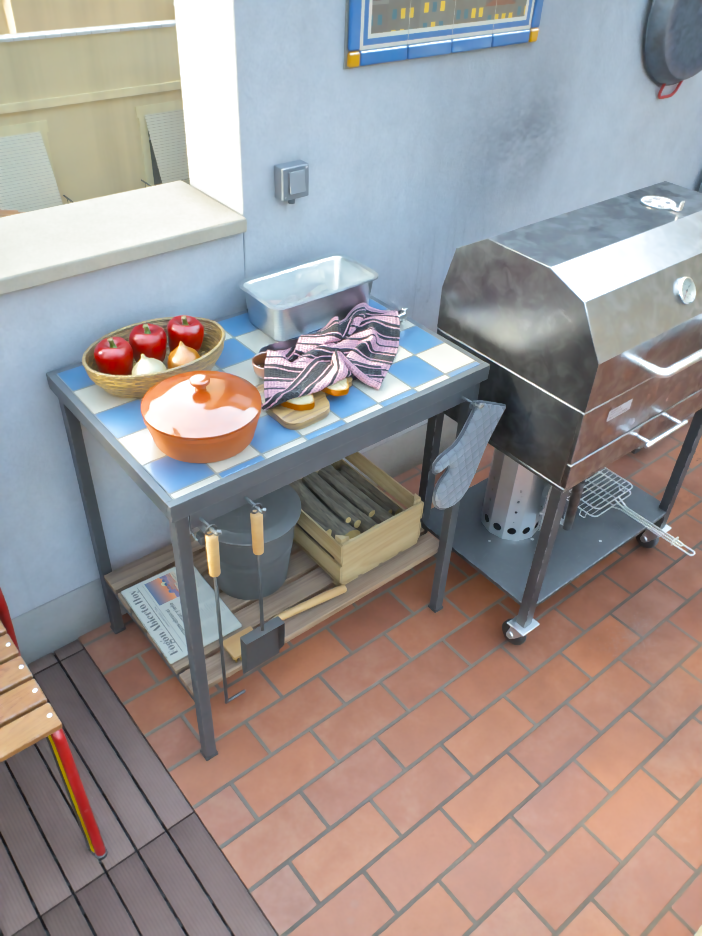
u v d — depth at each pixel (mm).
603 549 2345
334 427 1617
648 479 2911
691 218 1922
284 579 2094
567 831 1860
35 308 1650
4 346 1650
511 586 2211
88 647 2209
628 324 1704
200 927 1663
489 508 2347
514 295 1761
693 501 2824
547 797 1924
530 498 2255
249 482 1509
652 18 2408
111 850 1778
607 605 2419
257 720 2053
